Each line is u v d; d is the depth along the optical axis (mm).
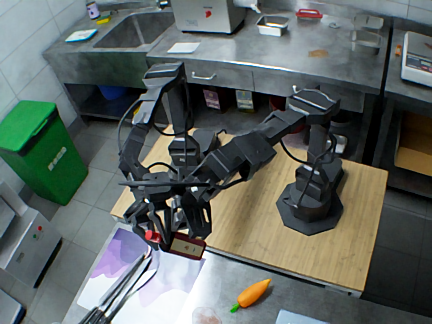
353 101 1555
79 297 1027
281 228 1116
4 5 1586
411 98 1375
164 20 2153
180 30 1816
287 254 1066
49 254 2044
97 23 2165
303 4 1816
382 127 1618
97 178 2442
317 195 1037
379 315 912
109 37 2075
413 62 1377
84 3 2260
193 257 832
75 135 2755
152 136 2605
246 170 649
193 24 1748
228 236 1119
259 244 1094
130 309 993
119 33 2148
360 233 1077
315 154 942
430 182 1898
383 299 1773
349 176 1197
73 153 2246
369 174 1194
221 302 983
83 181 2445
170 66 917
